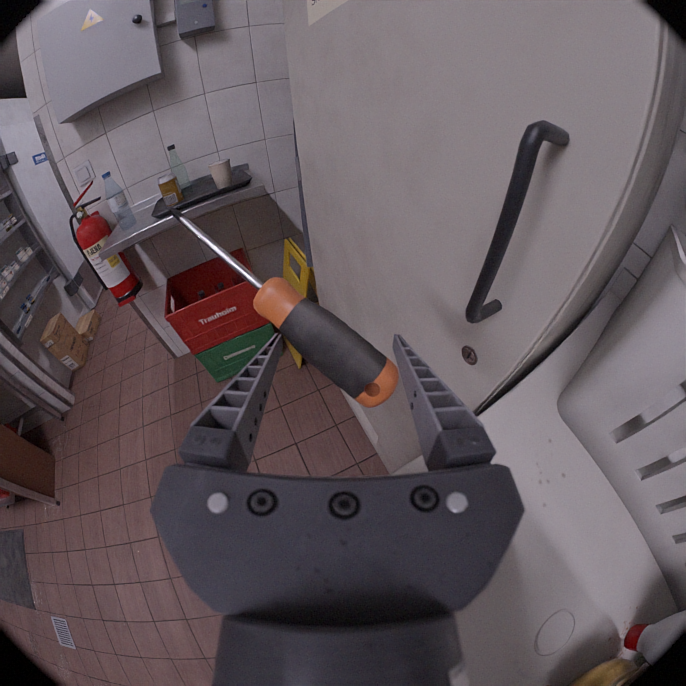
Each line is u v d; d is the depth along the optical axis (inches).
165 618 19.11
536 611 3.65
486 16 2.57
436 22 3.76
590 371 6.82
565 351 10.26
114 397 47.48
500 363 8.87
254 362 5.01
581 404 7.02
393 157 9.53
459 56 4.21
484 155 5.83
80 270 63.79
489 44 3.23
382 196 11.70
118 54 10.18
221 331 41.48
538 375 9.58
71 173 19.10
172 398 47.88
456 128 6.10
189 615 20.71
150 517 31.41
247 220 41.78
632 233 7.28
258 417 4.22
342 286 22.84
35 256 40.78
